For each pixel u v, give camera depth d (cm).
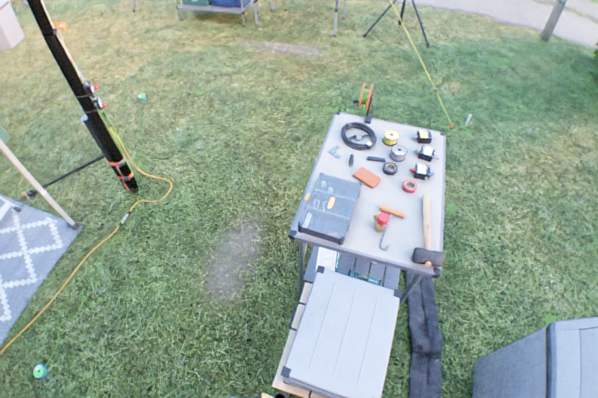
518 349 114.7
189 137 251.7
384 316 101.7
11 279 175.6
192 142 249.4
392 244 110.5
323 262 152.0
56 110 282.3
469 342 155.2
